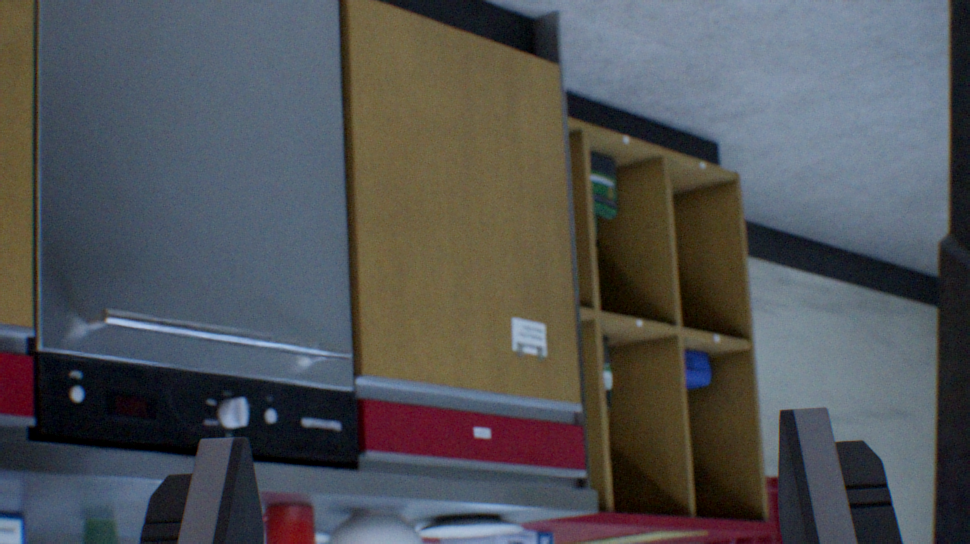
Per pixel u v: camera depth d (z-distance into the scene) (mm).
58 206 2527
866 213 5170
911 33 3727
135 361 2586
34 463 2385
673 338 4059
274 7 2927
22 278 2450
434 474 3041
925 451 5791
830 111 4220
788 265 5313
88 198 2570
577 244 3881
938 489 2466
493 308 3207
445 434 3053
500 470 3171
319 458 2825
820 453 270
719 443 4298
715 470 4295
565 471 3282
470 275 3174
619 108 4120
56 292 2498
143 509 2858
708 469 4307
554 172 3412
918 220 5282
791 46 3772
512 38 3477
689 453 4009
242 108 2834
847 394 5460
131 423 2554
